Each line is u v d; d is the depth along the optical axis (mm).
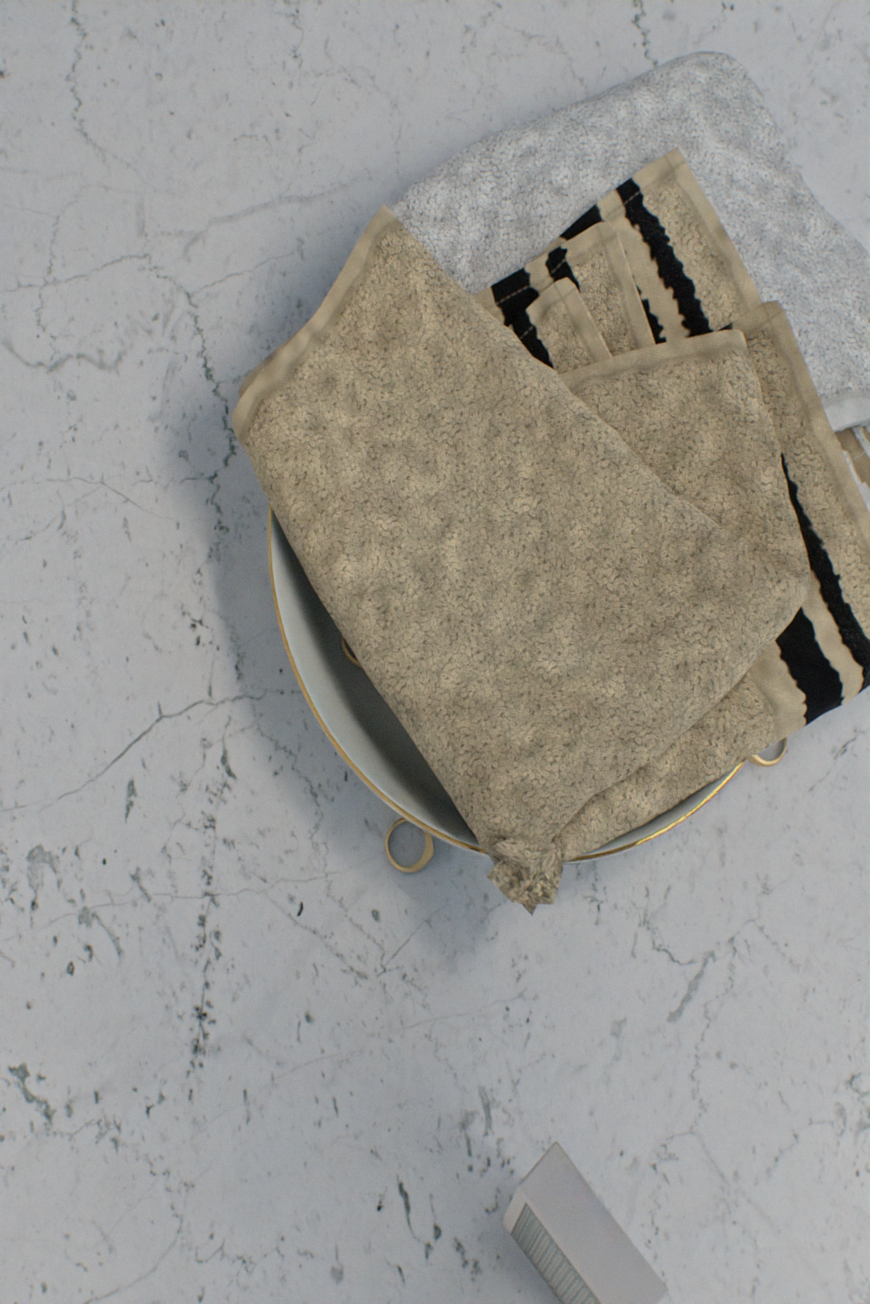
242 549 983
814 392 922
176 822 951
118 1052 925
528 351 956
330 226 1024
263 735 962
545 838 888
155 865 945
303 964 937
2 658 967
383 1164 917
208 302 1013
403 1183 915
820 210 986
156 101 1038
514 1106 924
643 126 976
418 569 926
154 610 974
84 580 977
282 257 1019
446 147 1036
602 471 923
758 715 917
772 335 927
